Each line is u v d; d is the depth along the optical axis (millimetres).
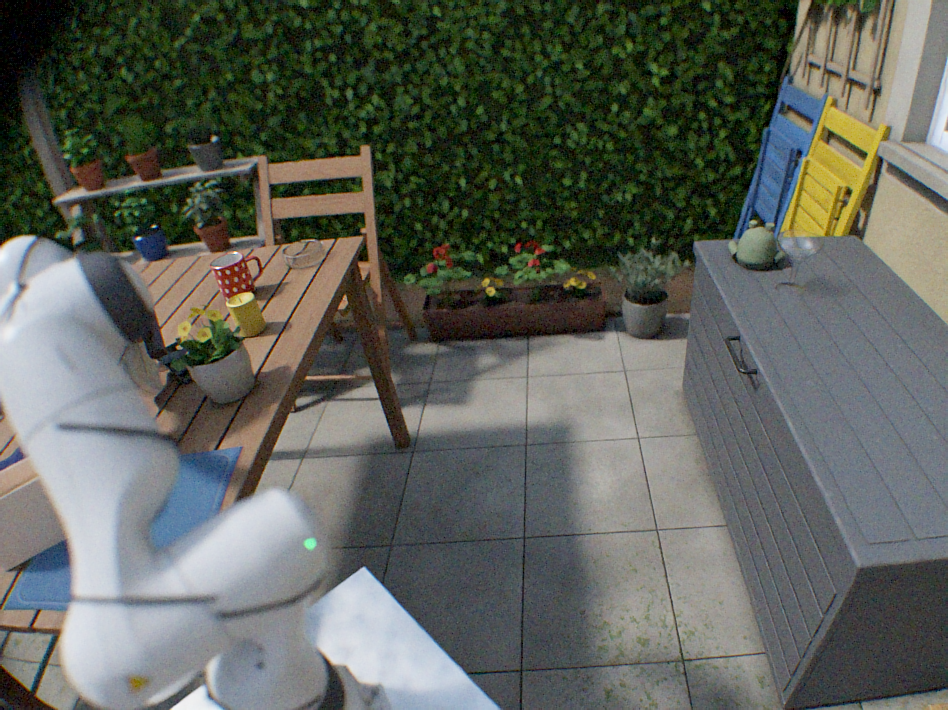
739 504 1482
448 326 2444
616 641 1401
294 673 550
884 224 1711
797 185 2081
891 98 1585
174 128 2419
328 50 2274
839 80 1879
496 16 2214
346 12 2137
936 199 1440
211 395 980
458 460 1918
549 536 1662
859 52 1722
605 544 1627
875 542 875
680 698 1283
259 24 2180
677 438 1953
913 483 963
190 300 1335
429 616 1474
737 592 1488
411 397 2198
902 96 1529
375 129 2460
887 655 1083
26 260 520
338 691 628
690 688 1300
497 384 2238
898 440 1051
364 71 2309
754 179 2553
